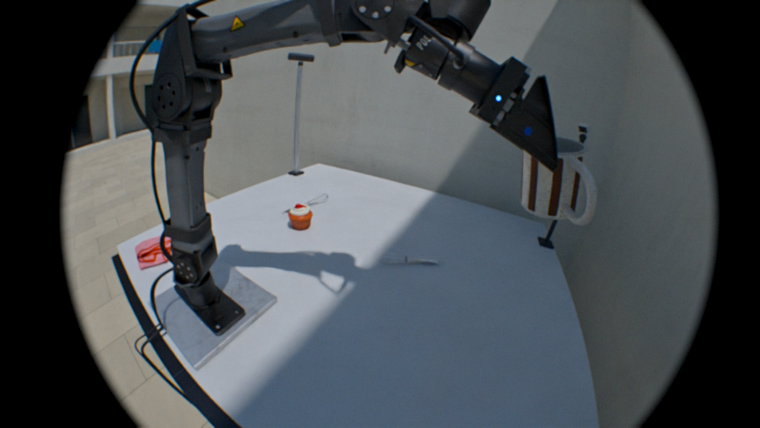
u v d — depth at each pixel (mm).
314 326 396
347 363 339
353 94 1253
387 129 1253
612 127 760
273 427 216
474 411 272
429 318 450
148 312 301
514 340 402
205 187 2424
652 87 457
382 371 334
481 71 207
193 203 266
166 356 248
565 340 392
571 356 352
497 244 753
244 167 1906
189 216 266
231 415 211
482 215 959
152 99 171
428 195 1085
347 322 417
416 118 1167
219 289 391
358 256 611
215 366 270
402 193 1065
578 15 628
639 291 447
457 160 1161
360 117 1290
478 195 1178
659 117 438
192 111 205
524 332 421
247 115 1672
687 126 303
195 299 325
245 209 748
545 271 631
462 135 1104
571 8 628
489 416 262
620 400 321
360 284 518
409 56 222
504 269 627
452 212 945
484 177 1133
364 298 481
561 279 597
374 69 1150
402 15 181
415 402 288
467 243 737
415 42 209
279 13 173
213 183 2286
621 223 647
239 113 1708
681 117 325
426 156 1221
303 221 664
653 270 409
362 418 257
